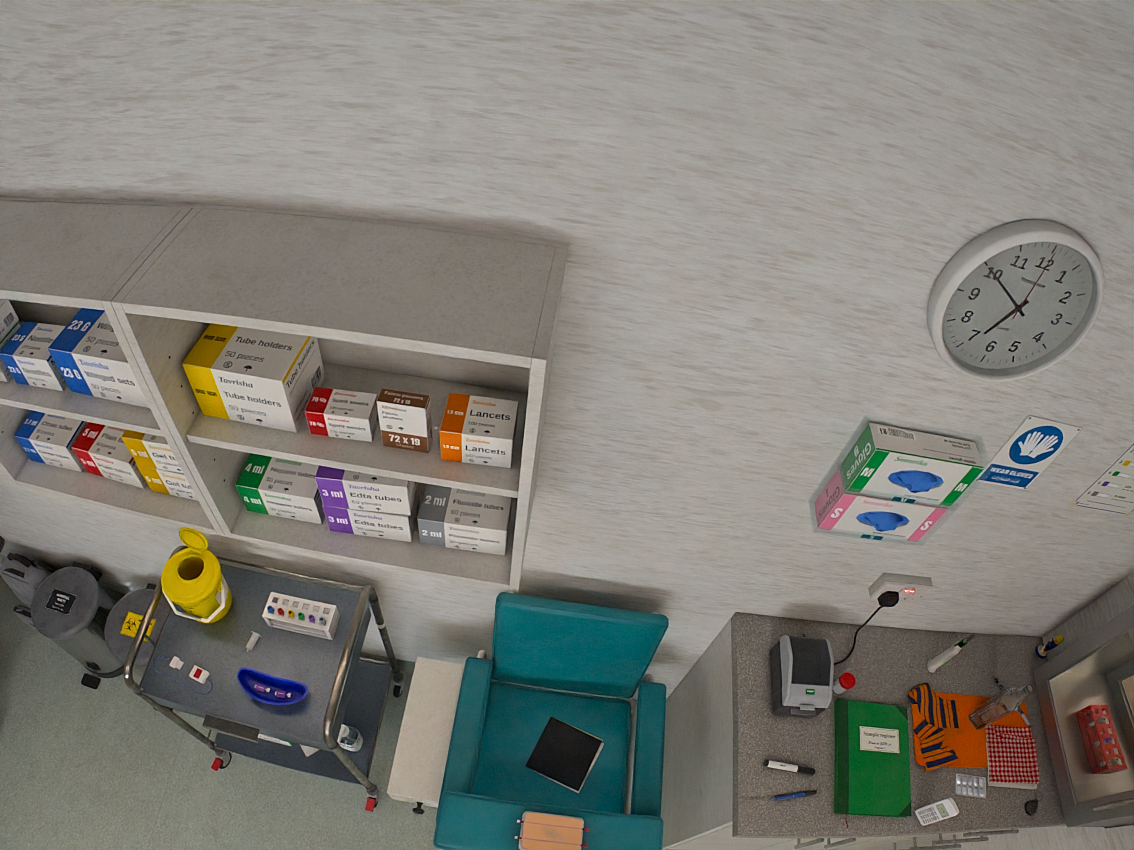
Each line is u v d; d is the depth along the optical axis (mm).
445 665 1846
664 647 1973
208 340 958
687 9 658
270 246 854
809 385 1085
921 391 1062
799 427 1167
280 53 729
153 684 1490
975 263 812
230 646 1600
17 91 758
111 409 993
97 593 1987
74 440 1187
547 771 1793
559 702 1934
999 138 705
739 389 1112
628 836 1445
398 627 2082
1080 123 661
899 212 818
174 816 1899
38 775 1871
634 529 1477
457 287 834
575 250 936
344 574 1828
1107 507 1244
